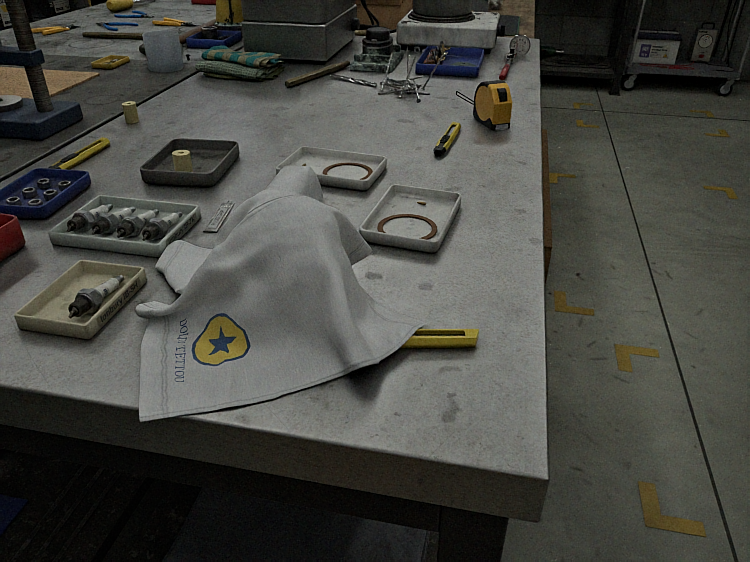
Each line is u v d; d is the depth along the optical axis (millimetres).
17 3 883
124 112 1005
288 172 612
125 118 1011
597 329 2032
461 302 581
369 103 1110
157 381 484
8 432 539
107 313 550
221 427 452
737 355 1921
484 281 612
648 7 4509
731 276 2310
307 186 610
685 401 1749
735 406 1733
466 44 1422
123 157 887
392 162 874
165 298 585
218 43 1461
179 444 474
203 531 1175
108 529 1239
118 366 503
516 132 981
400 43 1453
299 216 495
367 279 614
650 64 4428
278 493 501
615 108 4050
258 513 1210
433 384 485
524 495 421
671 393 1777
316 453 445
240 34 1542
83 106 1090
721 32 4463
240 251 504
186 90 1177
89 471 1361
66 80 1219
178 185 800
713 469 1546
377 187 801
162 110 1072
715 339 1989
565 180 3059
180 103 1107
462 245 673
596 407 1728
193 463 505
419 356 514
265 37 1327
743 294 2209
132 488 1323
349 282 508
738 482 1512
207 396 470
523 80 1243
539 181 819
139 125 1005
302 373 489
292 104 1103
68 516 1261
